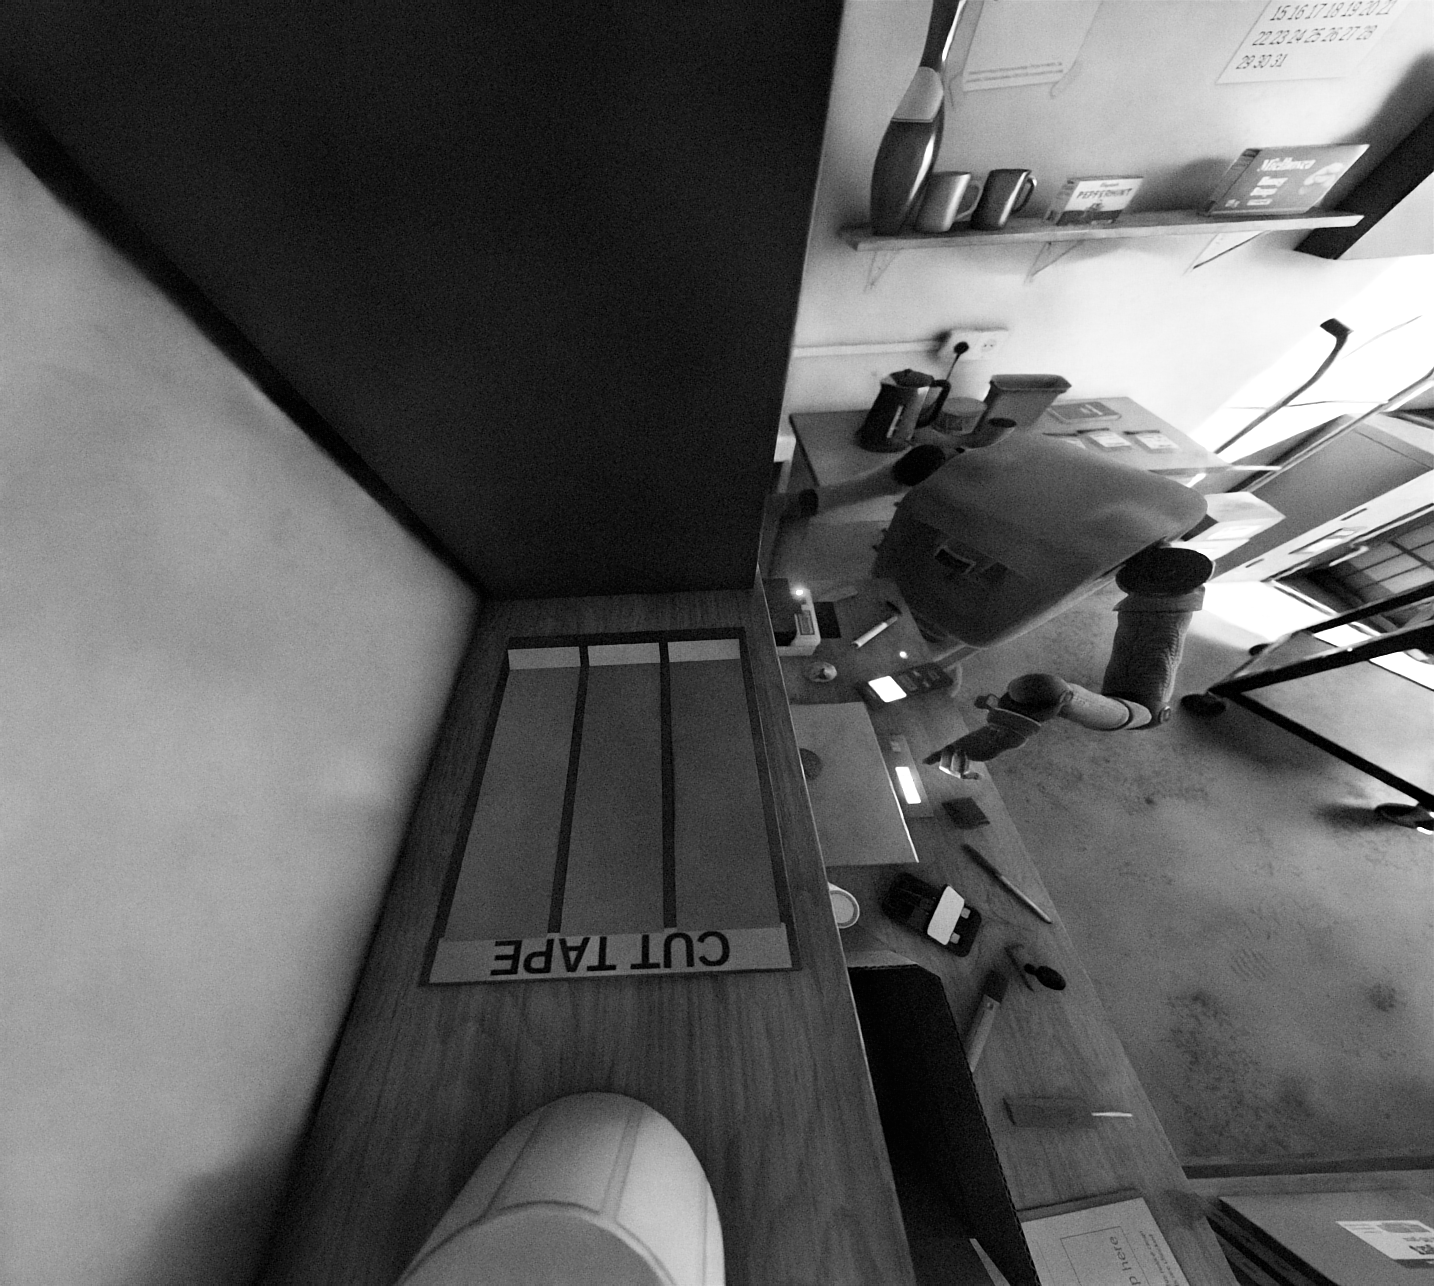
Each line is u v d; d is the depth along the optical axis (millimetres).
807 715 734
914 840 655
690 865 209
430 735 257
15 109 111
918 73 745
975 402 1309
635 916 196
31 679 106
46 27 93
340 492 205
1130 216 981
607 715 260
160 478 136
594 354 162
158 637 132
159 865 127
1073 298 1179
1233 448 1700
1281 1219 811
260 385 171
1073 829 1403
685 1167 144
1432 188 911
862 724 720
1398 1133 987
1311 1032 1094
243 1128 143
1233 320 1250
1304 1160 893
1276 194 911
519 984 186
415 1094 167
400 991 186
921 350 1293
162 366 139
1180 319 1241
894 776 681
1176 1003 1136
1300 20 772
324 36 96
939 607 1017
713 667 279
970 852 637
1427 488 1470
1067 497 747
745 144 113
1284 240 1077
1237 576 1984
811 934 194
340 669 197
